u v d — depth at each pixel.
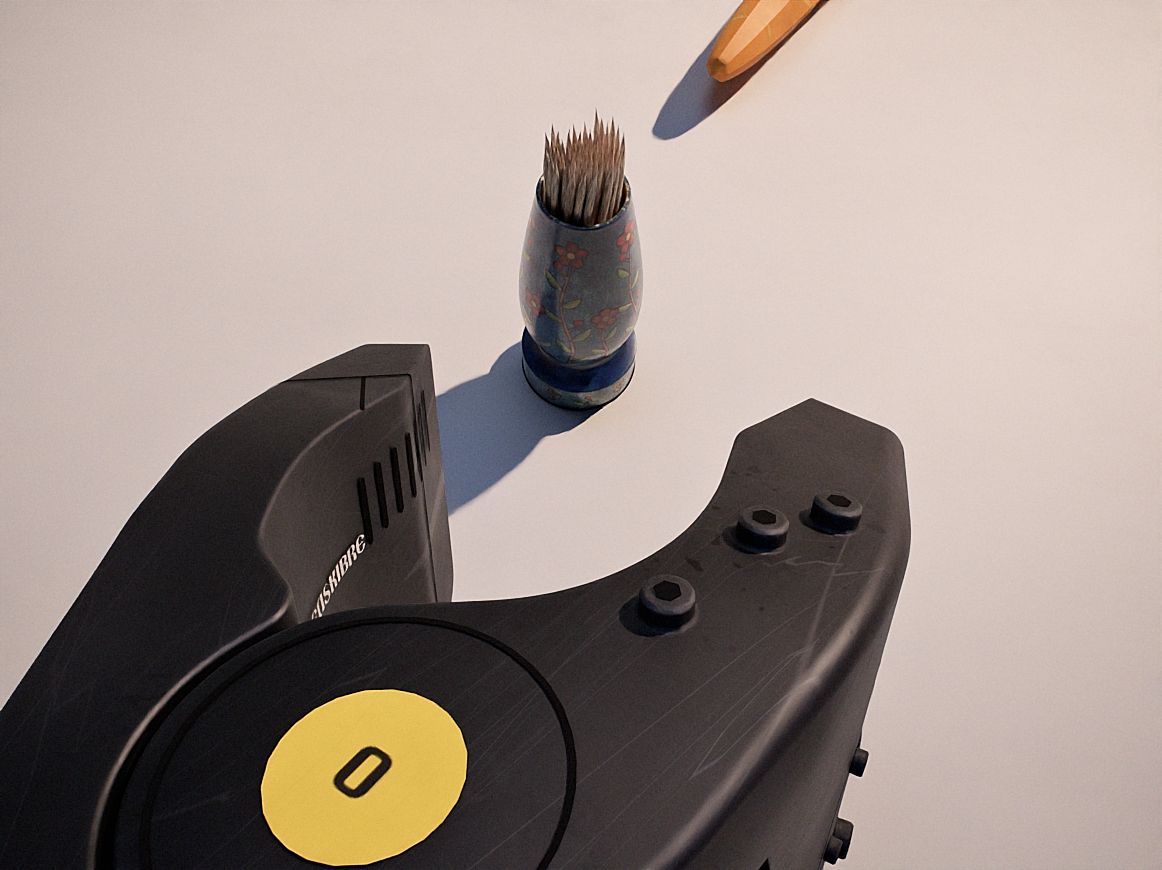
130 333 0.311
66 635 0.095
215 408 0.299
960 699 0.262
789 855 0.106
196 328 0.312
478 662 0.092
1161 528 0.286
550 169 0.220
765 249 0.331
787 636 0.095
